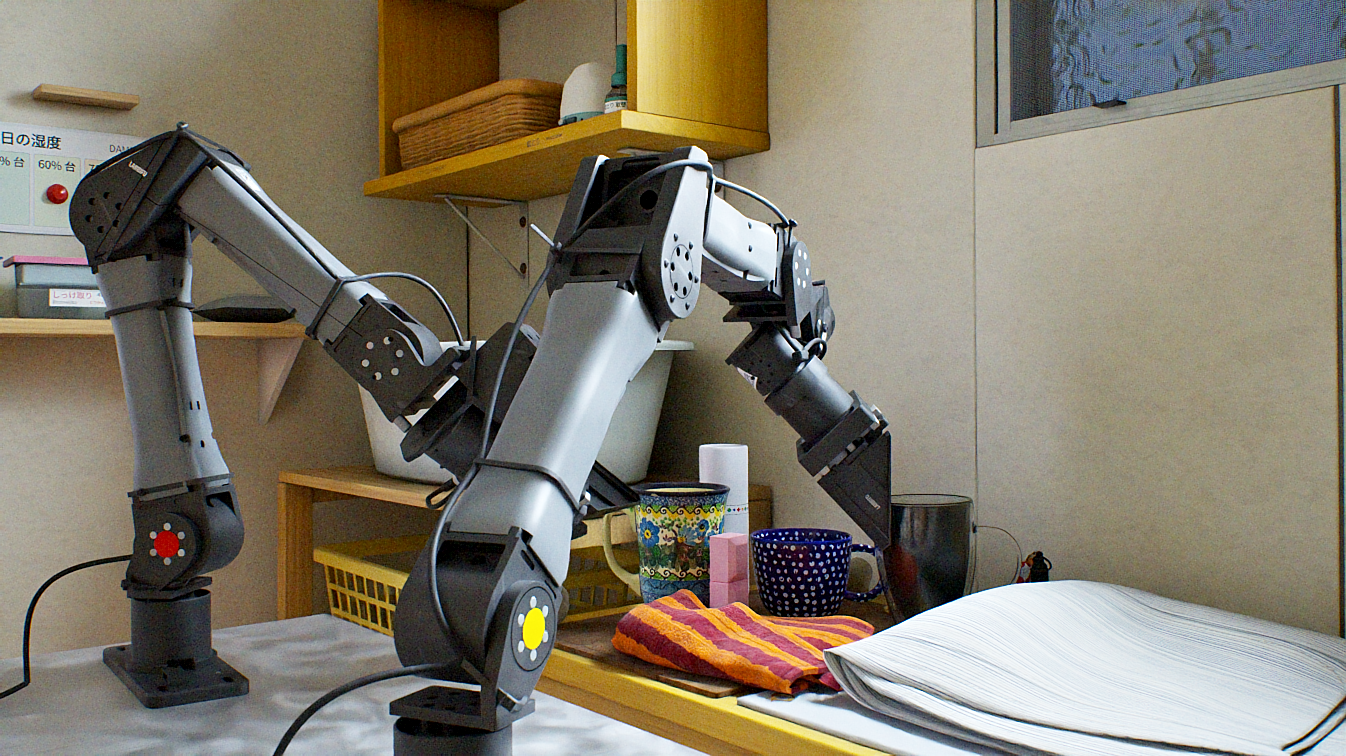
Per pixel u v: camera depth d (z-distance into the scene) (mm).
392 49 1734
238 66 1695
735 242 898
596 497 993
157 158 927
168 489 937
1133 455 1034
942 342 1191
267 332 1543
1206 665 824
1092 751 682
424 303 1874
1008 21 1140
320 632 1124
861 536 1274
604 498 997
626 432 1336
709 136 1320
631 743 786
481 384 908
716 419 1455
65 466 1546
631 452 1351
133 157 930
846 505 1011
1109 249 1052
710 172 817
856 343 1279
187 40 1650
